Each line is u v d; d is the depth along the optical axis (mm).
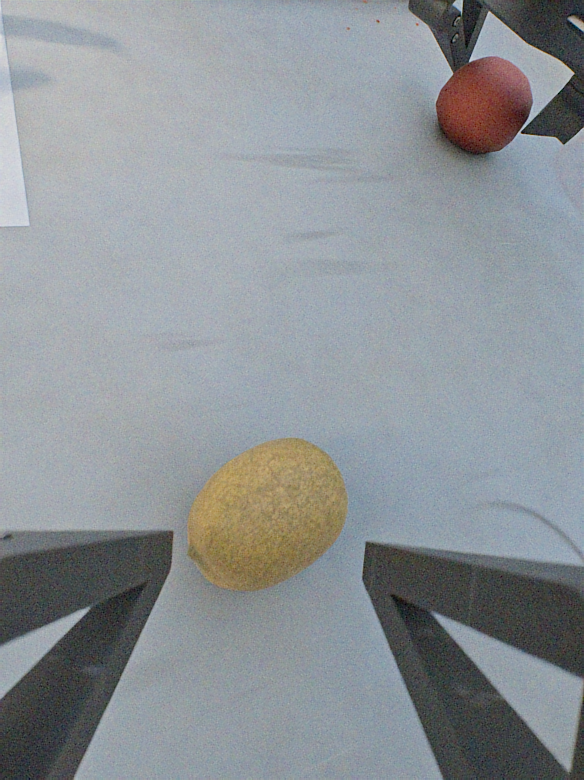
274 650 161
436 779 159
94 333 188
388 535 190
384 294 242
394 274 250
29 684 80
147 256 209
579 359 265
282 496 133
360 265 245
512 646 66
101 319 191
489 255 279
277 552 131
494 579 71
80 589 72
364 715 161
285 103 280
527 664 185
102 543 78
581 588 56
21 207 201
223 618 160
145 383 186
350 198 263
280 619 165
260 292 219
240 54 287
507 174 319
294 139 270
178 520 169
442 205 285
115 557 85
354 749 156
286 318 218
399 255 257
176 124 247
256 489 134
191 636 155
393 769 157
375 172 279
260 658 159
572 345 268
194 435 183
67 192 211
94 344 186
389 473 201
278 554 131
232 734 148
